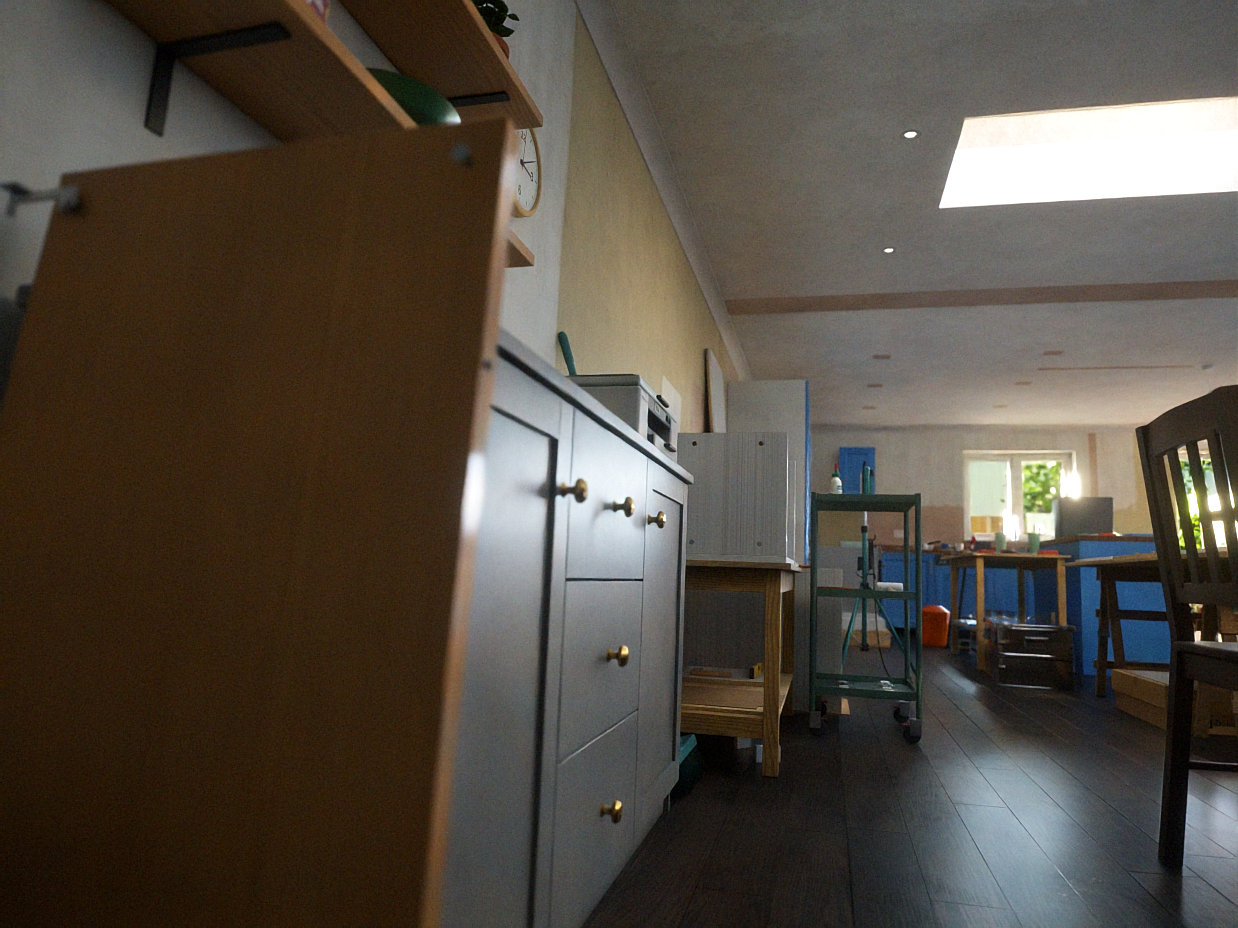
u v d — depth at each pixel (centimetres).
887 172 353.7
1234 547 136.2
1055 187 372.4
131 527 59.9
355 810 50.2
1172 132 362.6
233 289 62.9
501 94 148.3
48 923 53.7
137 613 57.9
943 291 495.1
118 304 65.7
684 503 190.7
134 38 87.7
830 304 528.2
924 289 493.2
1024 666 433.9
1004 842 169.3
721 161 351.1
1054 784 221.0
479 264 57.6
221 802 52.6
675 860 152.5
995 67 277.0
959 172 384.9
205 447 59.9
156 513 59.6
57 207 70.6
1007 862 156.9
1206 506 145.3
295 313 60.8
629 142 311.8
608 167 282.1
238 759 53.1
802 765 235.2
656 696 164.1
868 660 557.6
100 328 65.6
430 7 126.0
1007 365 653.9
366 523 54.9
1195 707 309.5
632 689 140.3
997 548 602.5
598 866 119.6
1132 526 852.9
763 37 267.9
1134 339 570.5
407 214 60.4
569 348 228.8
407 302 58.4
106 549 60.0
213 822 52.4
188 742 54.3
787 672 321.8
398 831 49.2
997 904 135.7
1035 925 127.3
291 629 54.4
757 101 304.9
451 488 53.9
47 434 64.3
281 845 50.9
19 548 62.2
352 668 52.6
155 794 54.0
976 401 786.9
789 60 279.4
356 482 55.9
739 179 366.5
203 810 52.8
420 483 54.6
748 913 129.3
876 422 912.3
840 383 739.0
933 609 715.3
